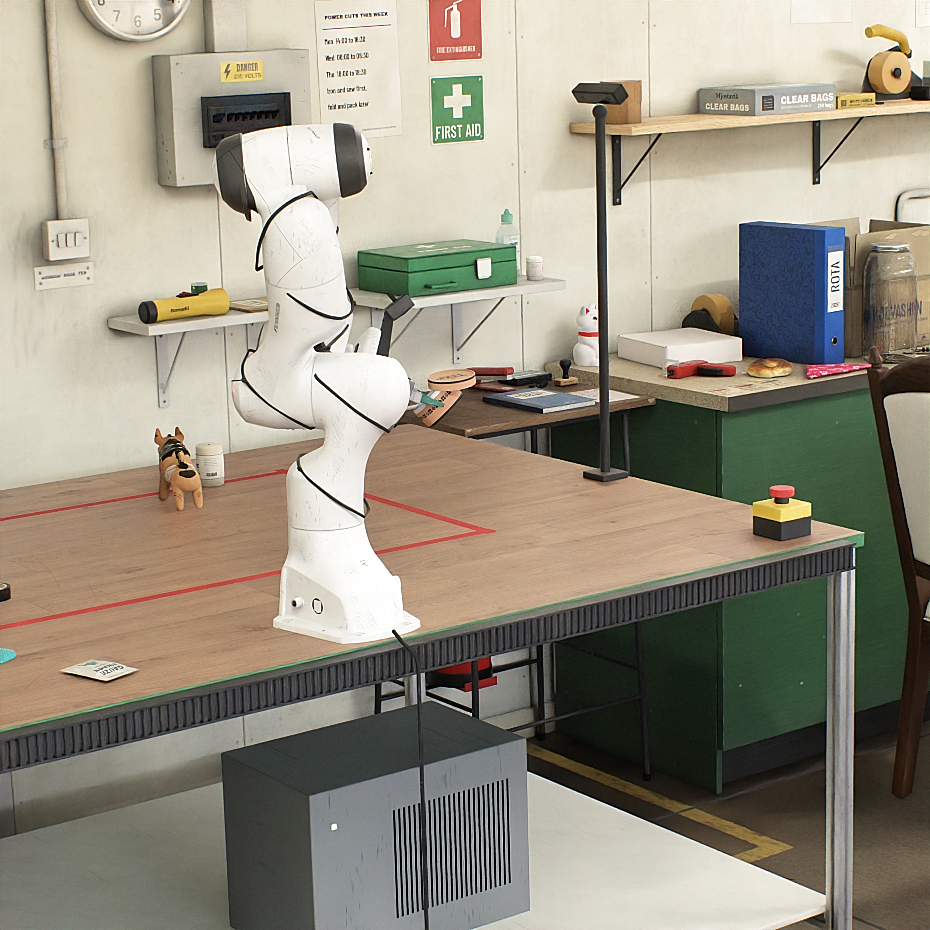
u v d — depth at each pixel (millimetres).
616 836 4274
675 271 5612
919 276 5445
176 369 4819
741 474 5001
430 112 5105
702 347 5307
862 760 5324
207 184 4797
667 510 3981
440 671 5207
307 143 3166
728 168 5665
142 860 4221
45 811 4790
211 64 4673
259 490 4225
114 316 4713
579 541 3781
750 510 3964
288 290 3169
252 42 4810
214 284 4843
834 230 5206
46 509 4119
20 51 4502
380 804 3720
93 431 4724
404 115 5066
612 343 5526
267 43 4832
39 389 4636
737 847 4818
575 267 5422
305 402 3264
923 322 5477
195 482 4077
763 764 5265
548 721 5033
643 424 5149
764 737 5167
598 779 5247
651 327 5595
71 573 3666
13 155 4526
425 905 3269
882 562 5314
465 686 5180
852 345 5341
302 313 3184
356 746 3862
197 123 4674
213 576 3623
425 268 4887
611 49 5388
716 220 5667
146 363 4774
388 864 3748
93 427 4722
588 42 5344
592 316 5337
